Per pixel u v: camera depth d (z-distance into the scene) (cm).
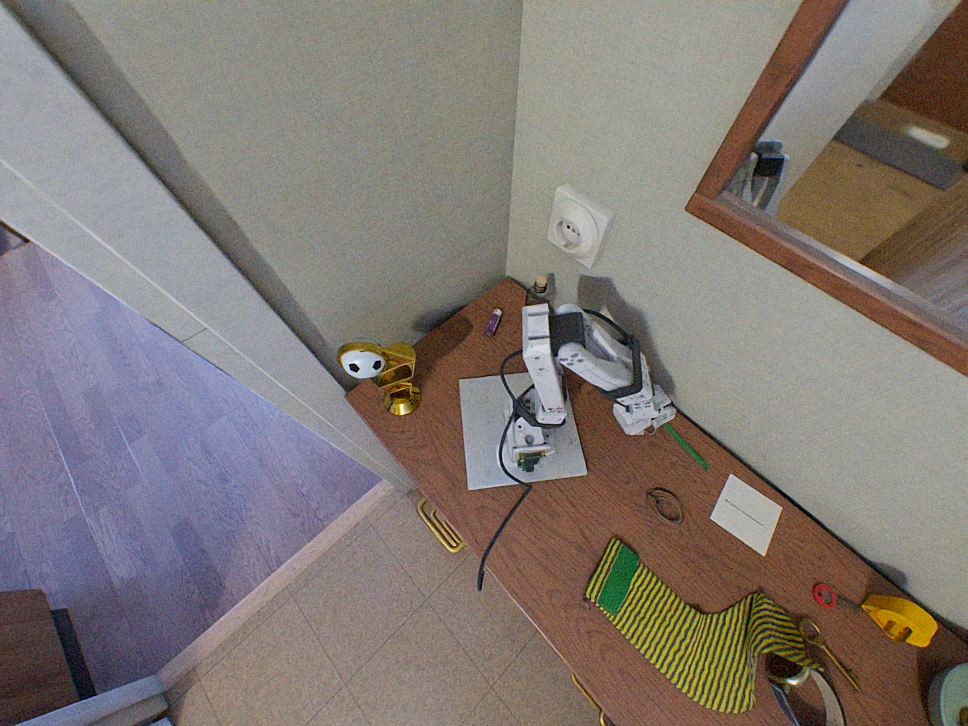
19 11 16.5
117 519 117.1
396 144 35.0
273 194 30.1
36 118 18.3
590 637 40.5
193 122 23.6
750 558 44.7
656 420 48.5
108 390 138.7
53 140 19.1
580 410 53.7
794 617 41.8
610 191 40.6
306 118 28.1
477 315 61.5
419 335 61.5
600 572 42.2
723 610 42.0
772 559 44.7
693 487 48.7
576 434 51.0
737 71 26.2
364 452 76.7
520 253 61.1
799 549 45.3
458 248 53.1
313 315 41.9
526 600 42.1
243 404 137.2
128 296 27.4
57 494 120.2
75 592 107.1
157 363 144.7
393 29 28.2
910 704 38.1
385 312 50.9
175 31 20.4
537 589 42.6
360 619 106.0
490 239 57.5
